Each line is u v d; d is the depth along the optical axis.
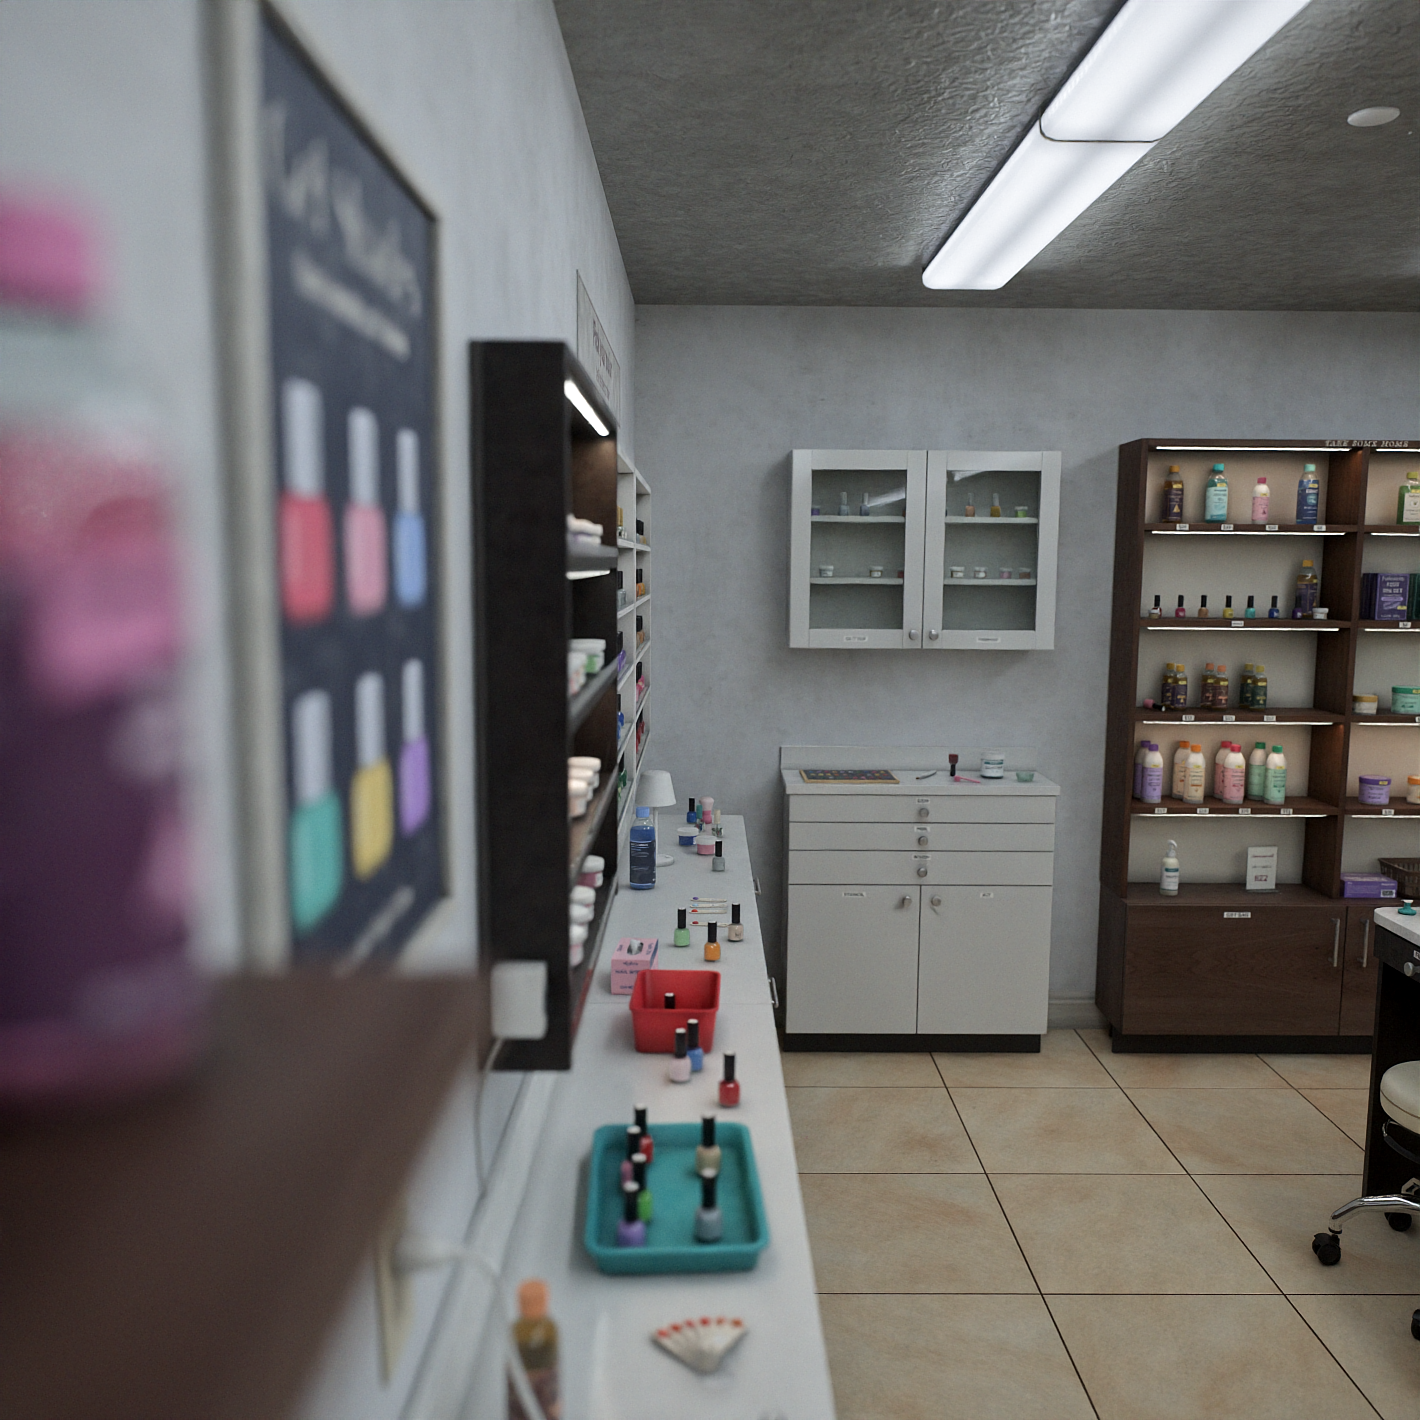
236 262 0.574
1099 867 4.181
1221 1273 2.780
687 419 3.999
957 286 3.409
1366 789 4.016
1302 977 3.932
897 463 3.824
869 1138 3.420
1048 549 3.859
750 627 4.080
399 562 0.902
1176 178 2.628
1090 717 4.126
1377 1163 3.064
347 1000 0.327
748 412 3.998
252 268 0.578
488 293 1.302
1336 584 3.966
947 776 4.011
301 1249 0.209
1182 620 3.869
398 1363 0.943
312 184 0.697
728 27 1.904
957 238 2.970
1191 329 3.980
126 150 0.489
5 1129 0.252
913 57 2.011
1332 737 3.985
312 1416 0.190
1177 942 3.915
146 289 0.507
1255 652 4.092
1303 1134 3.464
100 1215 0.219
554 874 1.249
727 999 2.145
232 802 0.603
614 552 1.890
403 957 0.893
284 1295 0.196
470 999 0.329
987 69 2.058
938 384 3.993
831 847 3.869
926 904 3.893
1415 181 2.636
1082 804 4.160
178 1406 0.170
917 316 3.968
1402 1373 2.439
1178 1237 2.928
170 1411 0.169
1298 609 3.924
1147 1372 2.437
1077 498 4.040
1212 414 4.012
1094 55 1.922
